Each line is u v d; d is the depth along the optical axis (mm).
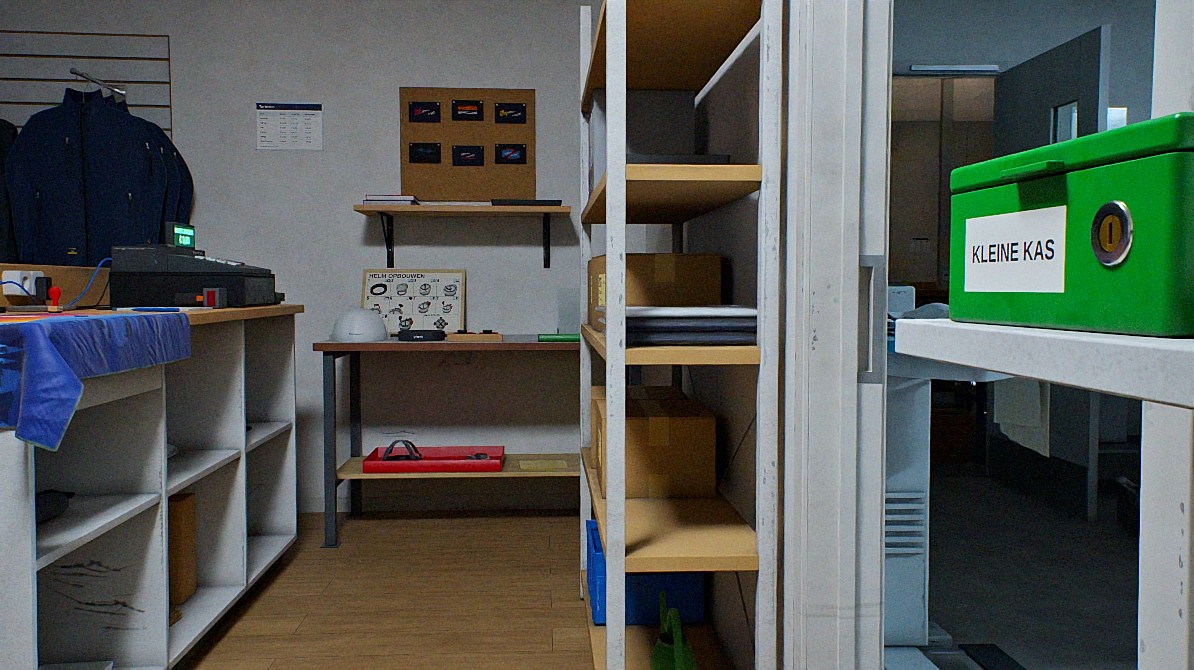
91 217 4155
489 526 4357
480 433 4674
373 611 3231
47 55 4466
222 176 4547
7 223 4266
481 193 4608
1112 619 3184
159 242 4291
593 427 2919
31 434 1773
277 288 4585
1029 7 5339
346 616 3184
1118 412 5103
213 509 3154
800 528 1830
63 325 1903
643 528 2206
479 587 3481
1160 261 419
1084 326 471
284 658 2832
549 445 4696
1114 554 3947
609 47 1921
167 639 2518
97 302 3524
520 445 4688
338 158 4573
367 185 4587
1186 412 742
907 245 10978
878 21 1780
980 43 5333
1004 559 3860
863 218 1795
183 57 4512
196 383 3132
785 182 1998
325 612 3223
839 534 1810
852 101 1772
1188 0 742
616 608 1976
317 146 4562
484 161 4602
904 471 2779
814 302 1797
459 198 4603
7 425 1837
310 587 3489
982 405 7264
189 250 3404
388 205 4262
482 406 4668
